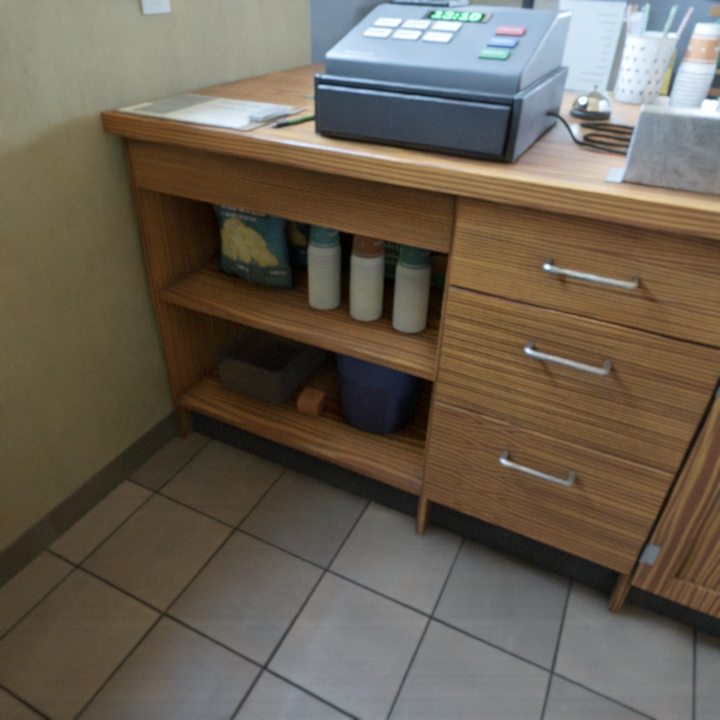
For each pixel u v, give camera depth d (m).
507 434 1.137
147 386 1.550
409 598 1.290
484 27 0.987
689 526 1.056
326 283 1.346
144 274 1.430
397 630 1.227
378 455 1.447
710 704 1.122
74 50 1.111
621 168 0.925
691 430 0.964
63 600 1.267
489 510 1.259
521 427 1.116
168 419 1.662
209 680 1.133
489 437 1.161
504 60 0.899
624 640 1.223
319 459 1.531
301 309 1.378
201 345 1.648
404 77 0.946
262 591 1.295
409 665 1.170
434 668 1.163
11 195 1.075
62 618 1.233
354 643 1.202
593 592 1.315
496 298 1.005
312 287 1.365
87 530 1.422
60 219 1.180
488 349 1.062
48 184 1.136
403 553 1.388
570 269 0.923
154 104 1.222
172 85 1.350
